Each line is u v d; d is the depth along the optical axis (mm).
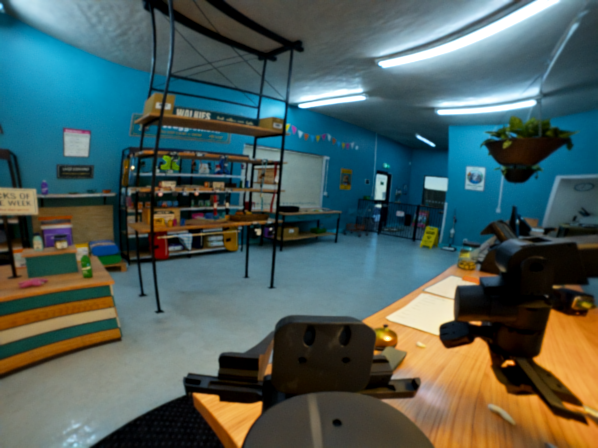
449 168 5788
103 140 3365
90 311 1593
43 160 2930
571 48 2625
